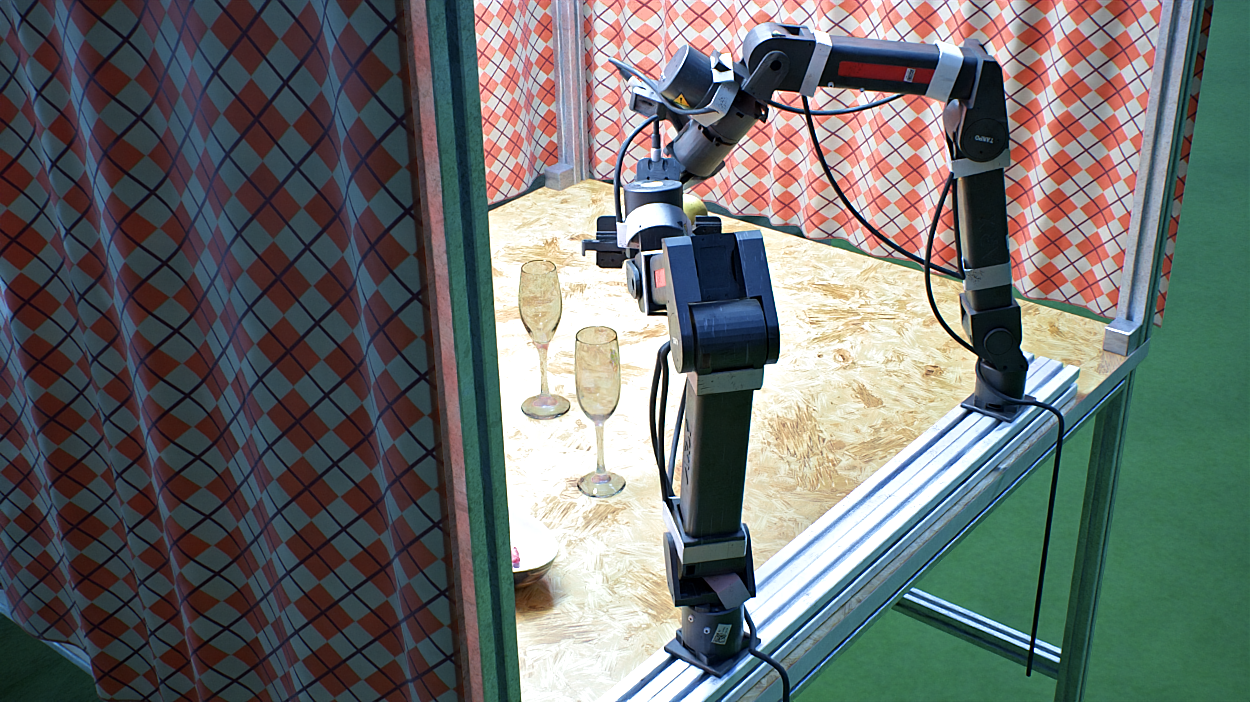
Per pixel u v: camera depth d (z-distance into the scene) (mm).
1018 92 2161
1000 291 1810
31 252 1298
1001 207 1759
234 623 1331
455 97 946
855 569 1627
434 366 992
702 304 1295
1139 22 2019
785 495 1821
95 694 2352
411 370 997
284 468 1153
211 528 1285
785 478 1854
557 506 1815
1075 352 2114
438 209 959
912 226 2368
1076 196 2168
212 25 997
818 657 1590
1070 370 1987
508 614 1136
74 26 1097
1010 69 2145
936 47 1700
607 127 2695
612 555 1724
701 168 1753
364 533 1149
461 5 915
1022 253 2267
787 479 1852
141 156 1130
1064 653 2408
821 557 1640
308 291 1061
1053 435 1953
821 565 1627
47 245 1289
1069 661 2416
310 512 1163
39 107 1183
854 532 1679
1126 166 2099
